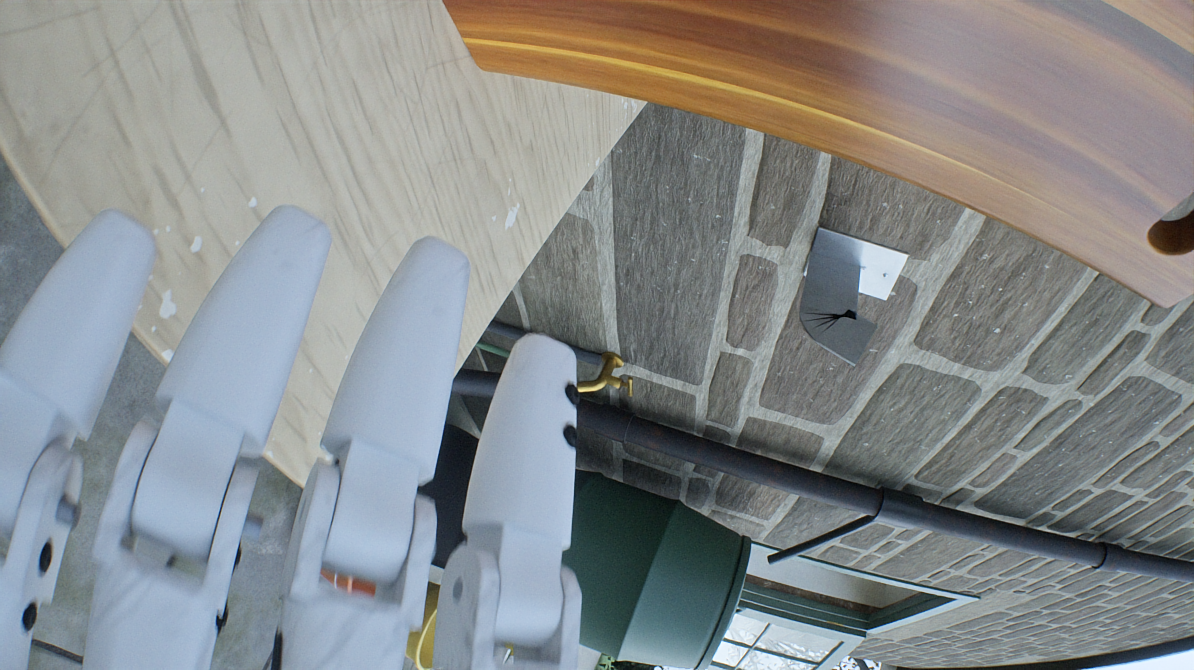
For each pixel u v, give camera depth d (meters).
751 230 0.767
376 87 0.157
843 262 0.735
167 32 0.079
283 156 0.131
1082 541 0.978
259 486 0.961
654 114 0.674
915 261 0.686
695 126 0.665
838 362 0.910
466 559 0.057
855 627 2.404
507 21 0.172
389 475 0.053
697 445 1.233
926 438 0.971
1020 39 0.094
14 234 0.358
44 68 0.051
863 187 0.634
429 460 0.057
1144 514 0.841
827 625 2.423
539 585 0.058
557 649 0.055
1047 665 2.153
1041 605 1.466
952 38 0.106
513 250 0.296
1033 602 1.464
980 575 1.408
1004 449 0.903
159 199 0.095
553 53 0.182
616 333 1.107
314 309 0.163
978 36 0.101
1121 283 0.149
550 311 1.130
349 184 0.162
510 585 0.055
